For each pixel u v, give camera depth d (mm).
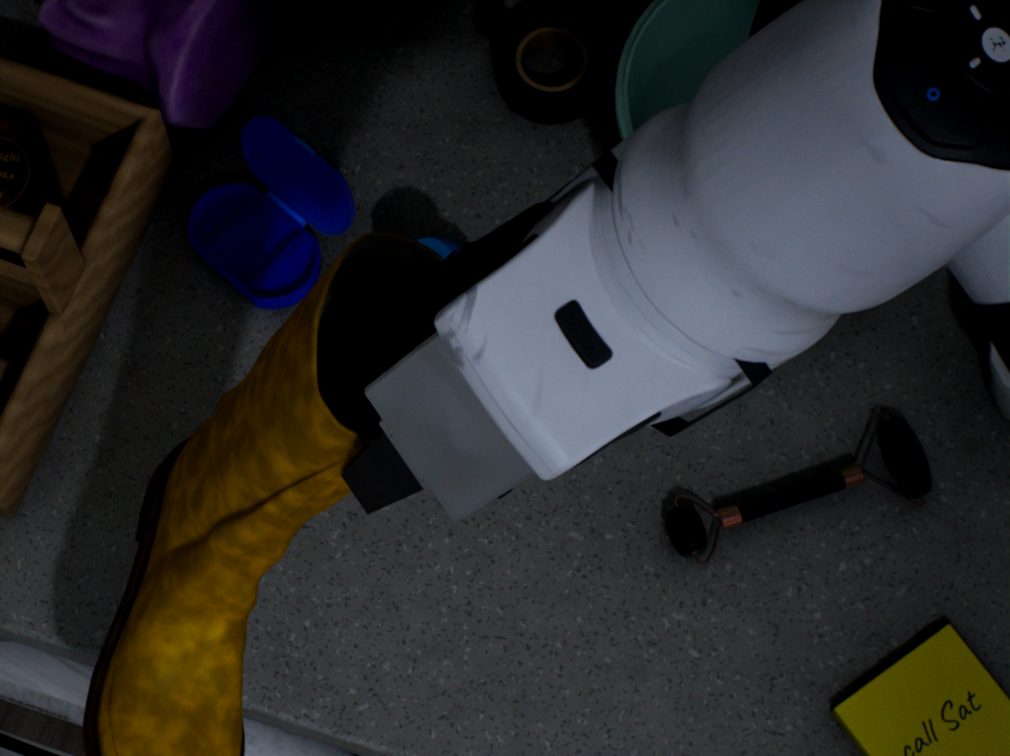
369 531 1205
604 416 686
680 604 1172
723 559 1176
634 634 1171
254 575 1011
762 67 619
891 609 1157
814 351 1202
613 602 1177
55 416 1235
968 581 1156
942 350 1193
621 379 688
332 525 1208
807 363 1200
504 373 684
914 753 1125
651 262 672
